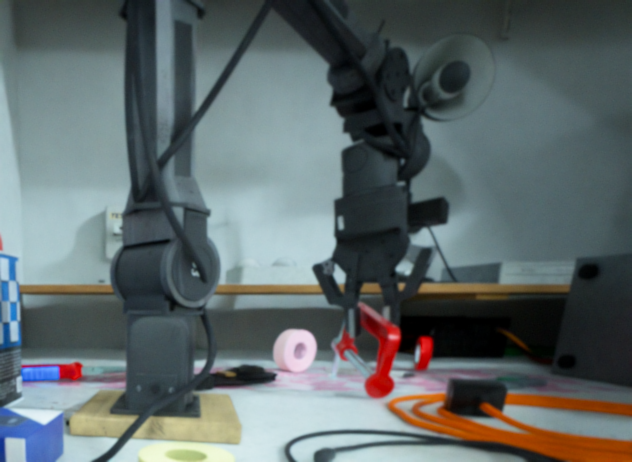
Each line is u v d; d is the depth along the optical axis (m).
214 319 1.239
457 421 0.476
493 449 0.379
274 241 1.189
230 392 0.644
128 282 0.452
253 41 1.095
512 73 1.084
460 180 1.138
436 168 1.135
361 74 0.499
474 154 1.125
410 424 0.474
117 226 1.125
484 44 0.828
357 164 0.565
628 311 0.689
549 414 0.517
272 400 0.591
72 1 1.094
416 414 0.506
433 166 1.134
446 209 0.601
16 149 1.130
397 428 0.459
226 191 1.169
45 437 0.333
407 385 0.695
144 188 0.410
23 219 1.206
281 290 0.897
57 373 0.716
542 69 1.080
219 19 1.088
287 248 1.191
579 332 0.761
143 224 0.431
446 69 0.830
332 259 0.636
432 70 0.885
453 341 1.041
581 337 0.757
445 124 1.114
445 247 1.173
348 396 0.617
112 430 0.422
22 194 1.193
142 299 0.448
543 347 1.134
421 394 0.596
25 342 1.276
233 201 1.173
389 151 0.549
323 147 1.137
